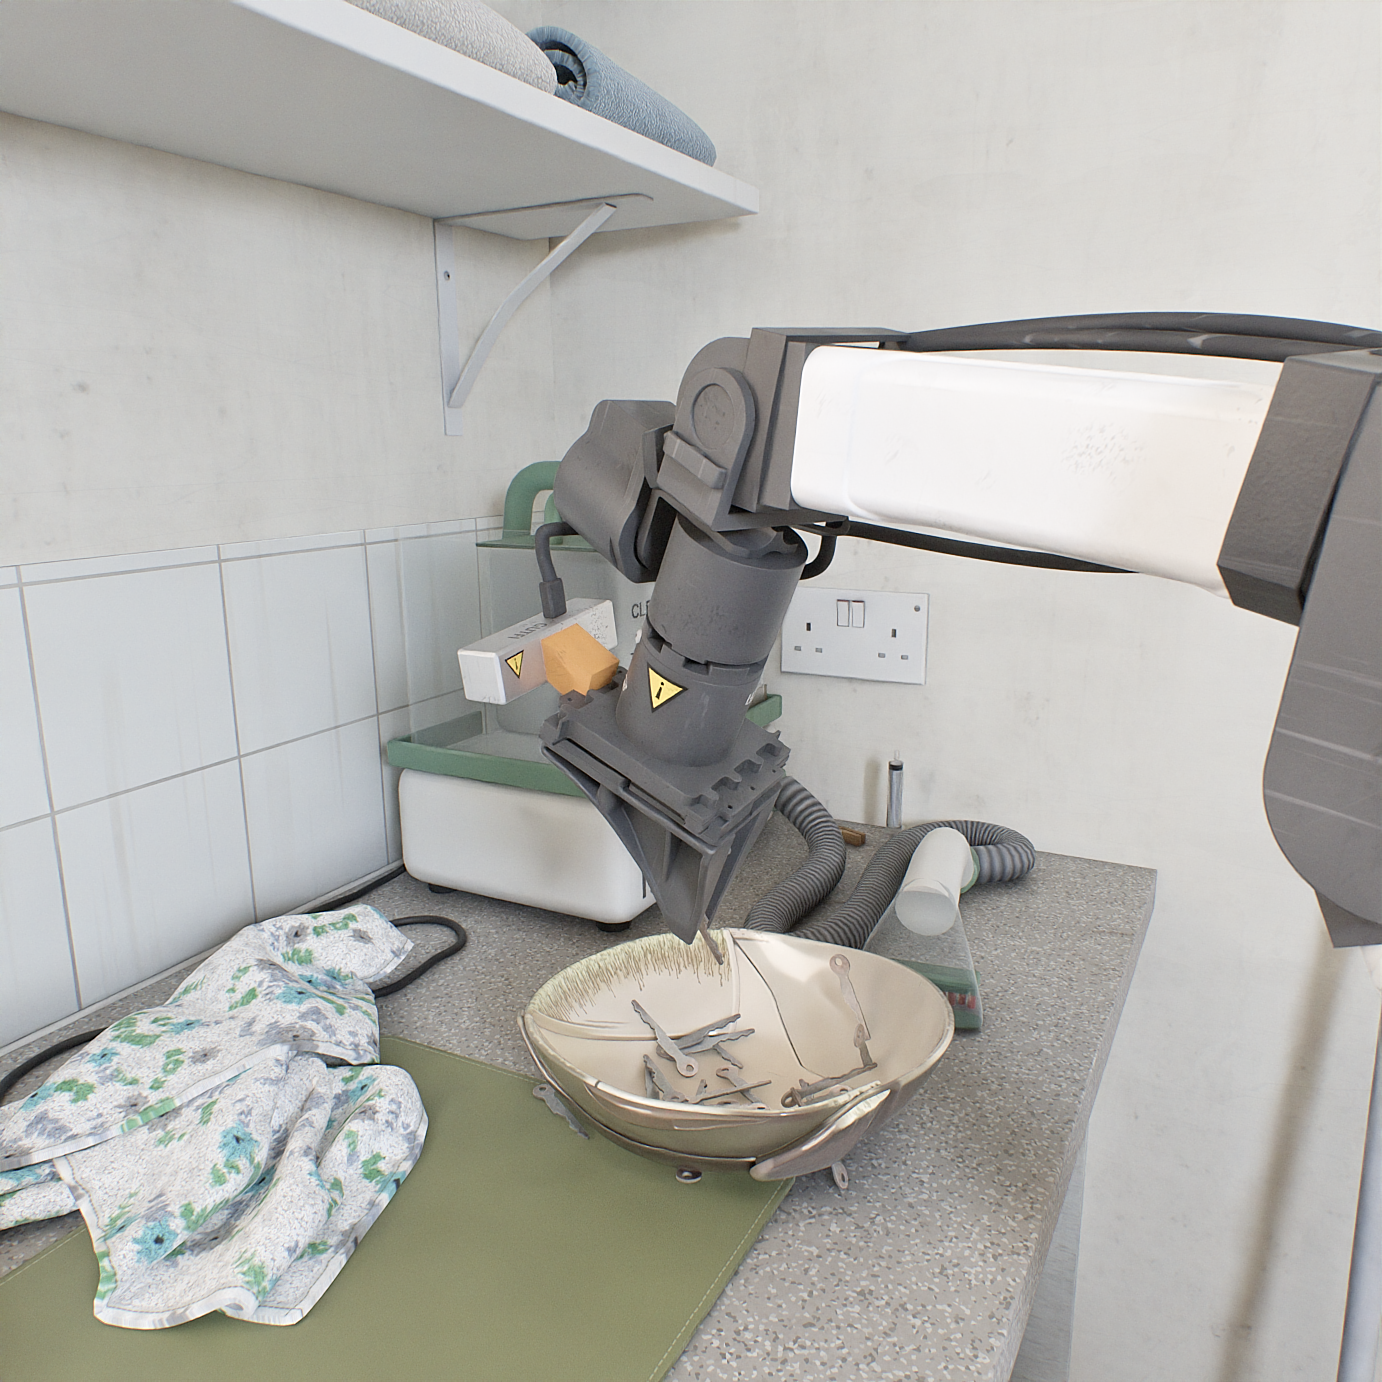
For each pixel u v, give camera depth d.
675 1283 0.506
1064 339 0.396
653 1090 0.638
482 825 0.892
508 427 1.126
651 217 1.002
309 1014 0.653
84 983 0.764
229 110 0.667
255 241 0.837
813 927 0.809
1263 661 0.921
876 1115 0.524
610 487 0.484
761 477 0.405
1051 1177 0.582
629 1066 0.664
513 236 1.089
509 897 0.899
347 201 0.912
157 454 0.782
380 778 1.002
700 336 1.097
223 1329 0.482
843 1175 0.578
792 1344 0.476
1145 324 0.381
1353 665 0.261
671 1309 0.491
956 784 1.066
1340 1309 0.997
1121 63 0.884
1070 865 1.004
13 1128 0.580
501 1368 0.461
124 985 0.792
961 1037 0.718
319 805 0.940
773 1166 0.515
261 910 0.896
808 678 1.117
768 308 1.059
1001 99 0.929
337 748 0.952
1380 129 0.815
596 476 0.490
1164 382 0.316
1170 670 0.956
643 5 1.057
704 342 1.097
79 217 0.717
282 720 0.896
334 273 0.908
